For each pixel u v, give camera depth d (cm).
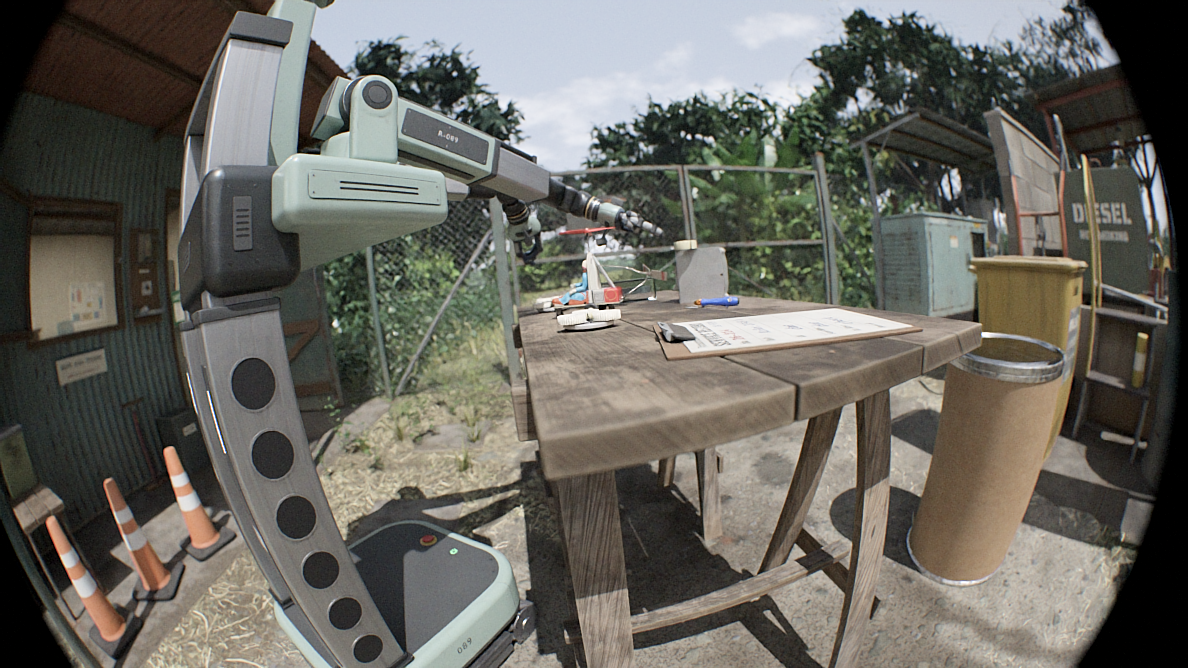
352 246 63.5
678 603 57.5
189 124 42.3
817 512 112.8
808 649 58.8
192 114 40.6
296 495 40.0
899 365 28.1
